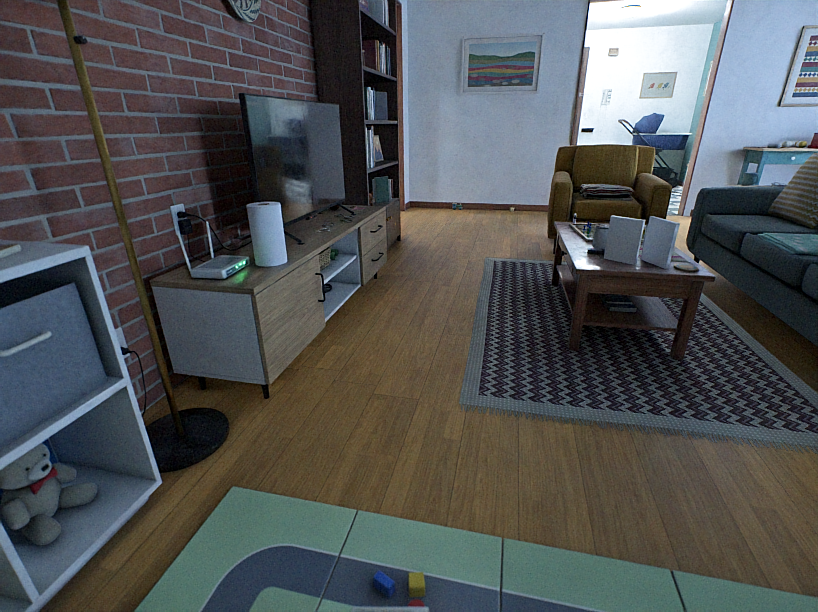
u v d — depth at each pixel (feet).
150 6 4.988
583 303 6.341
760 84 14.210
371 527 3.737
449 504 3.994
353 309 8.244
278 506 3.952
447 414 5.234
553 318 7.764
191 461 4.456
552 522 3.805
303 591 3.229
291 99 6.476
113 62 4.592
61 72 4.075
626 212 10.514
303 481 4.267
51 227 4.092
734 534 3.679
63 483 4.007
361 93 8.981
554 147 16.314
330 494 4.114
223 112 6.352
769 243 6.979
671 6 18.095
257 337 4.975
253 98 5.544
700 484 4.190
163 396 5.634
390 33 10.716
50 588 3.110
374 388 5.764
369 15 9.021
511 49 15.390
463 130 16.808
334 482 4.252
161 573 3.400
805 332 6.026
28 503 3.408
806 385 5.727
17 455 2.823
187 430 4.880
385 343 6.950
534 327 7.429
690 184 15.734
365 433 4.924
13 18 3.654
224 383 5.907
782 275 6.530
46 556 3.325
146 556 3.536
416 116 17.000
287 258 5.767
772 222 8.415
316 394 5.647
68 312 3.162
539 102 15.853
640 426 4.997
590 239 7.408
